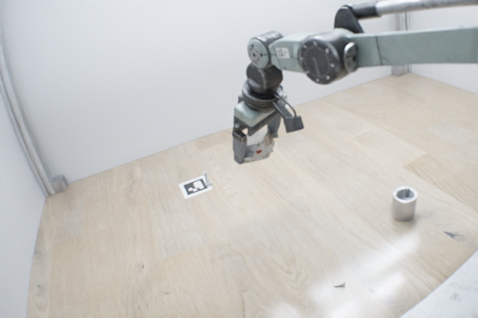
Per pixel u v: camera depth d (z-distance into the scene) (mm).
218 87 903
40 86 667
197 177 739
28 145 658
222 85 906
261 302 408
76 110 736
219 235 552
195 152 852
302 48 321
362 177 646
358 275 426
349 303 383
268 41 377
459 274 357
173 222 598
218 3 820
